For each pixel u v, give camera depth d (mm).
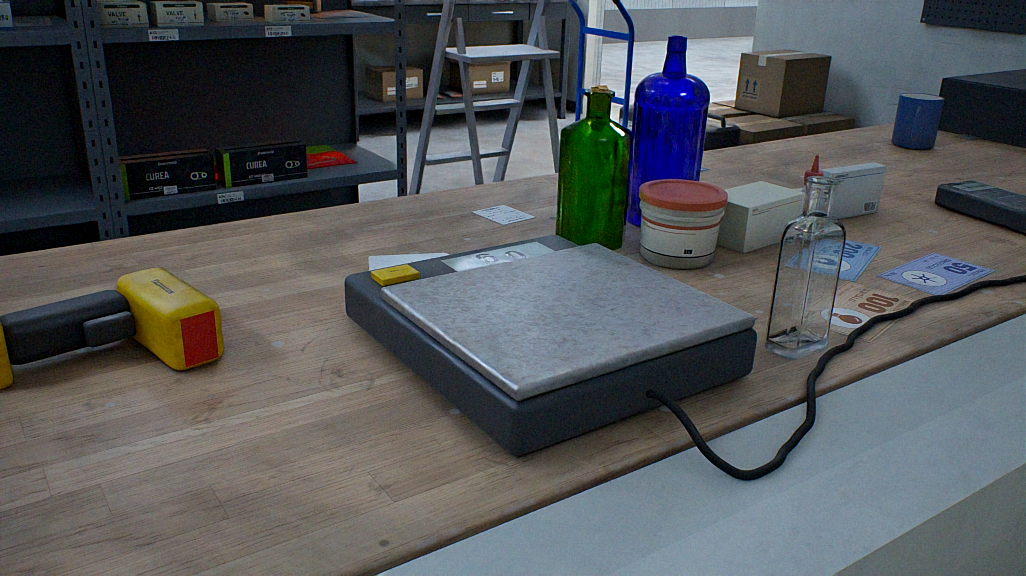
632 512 593
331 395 727
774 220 1109
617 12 11148
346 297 847
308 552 544
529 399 632
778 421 712
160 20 2315
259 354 791
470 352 672
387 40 6324
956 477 645
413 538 560
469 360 671
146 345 778
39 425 669
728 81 8612
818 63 4652
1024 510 699
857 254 1096
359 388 739
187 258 1008
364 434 673
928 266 1064
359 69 6274
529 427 634
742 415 719
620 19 11212
